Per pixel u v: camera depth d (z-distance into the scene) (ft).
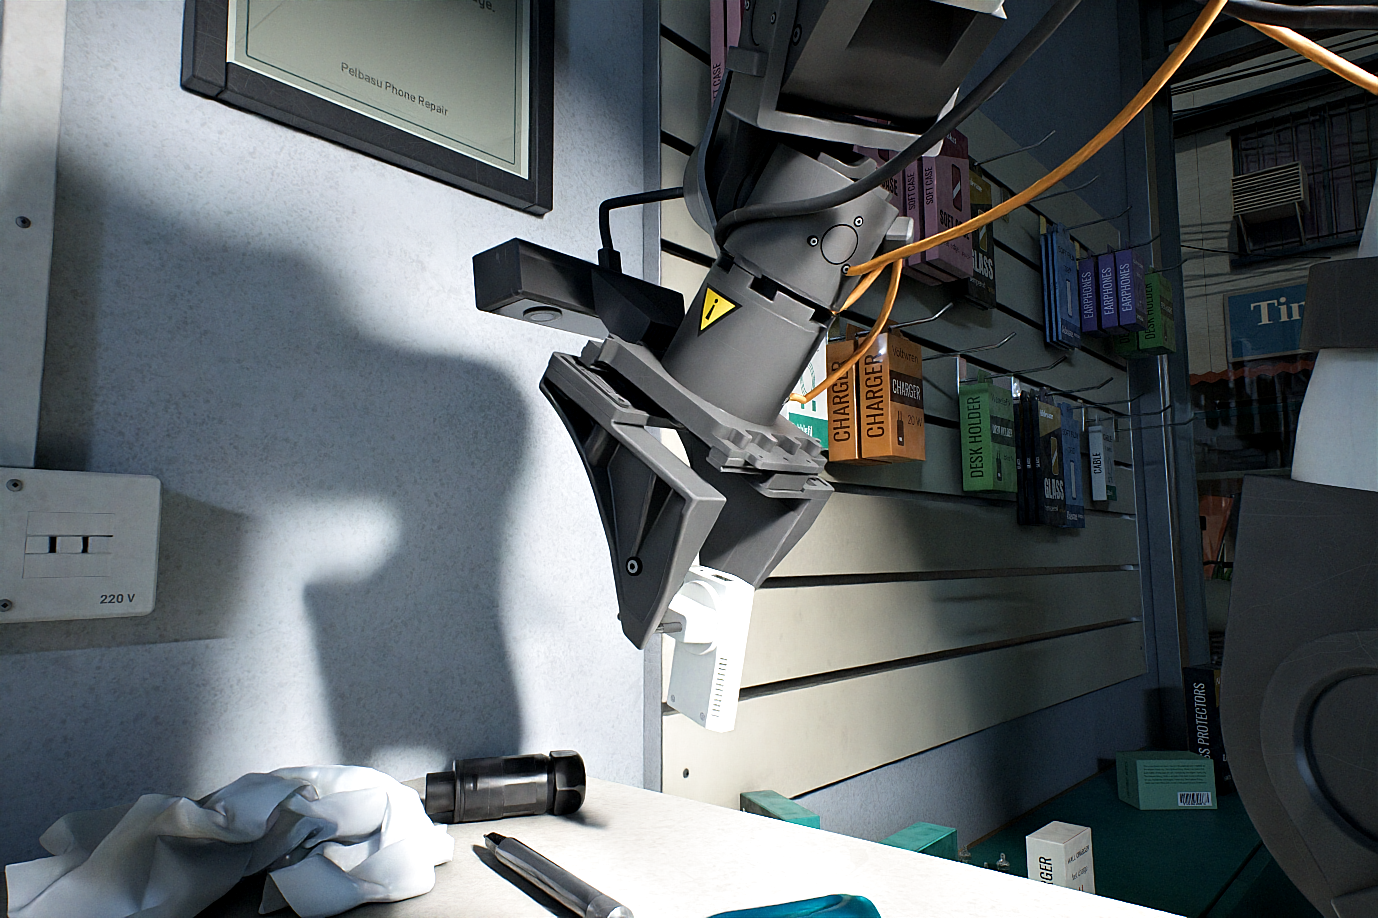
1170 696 6.183
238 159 1.771
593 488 1.243
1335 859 0.423
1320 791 0.433
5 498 1.356
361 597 1.887
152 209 1.648
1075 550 5.032
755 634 2.786
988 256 4.120
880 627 3.362
